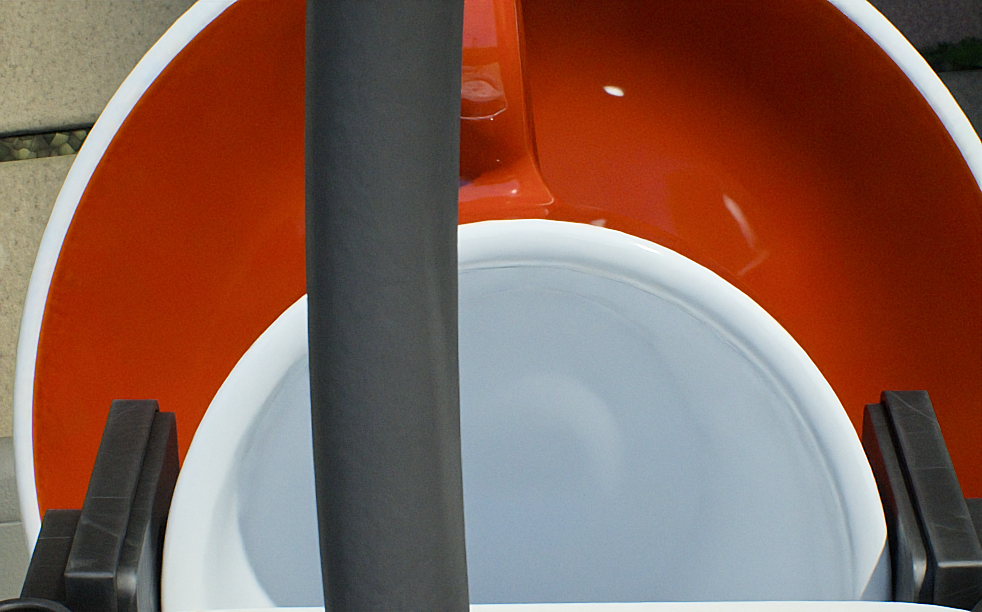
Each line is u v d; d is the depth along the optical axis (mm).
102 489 256
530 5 314
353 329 97
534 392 321
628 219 262
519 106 256
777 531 286
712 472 307
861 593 256
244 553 275
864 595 256
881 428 269
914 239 317
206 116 315
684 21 313
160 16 1229
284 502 288
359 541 100
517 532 324
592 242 249
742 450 294
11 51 1223
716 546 304
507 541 323
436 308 98
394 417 98
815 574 272
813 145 318
